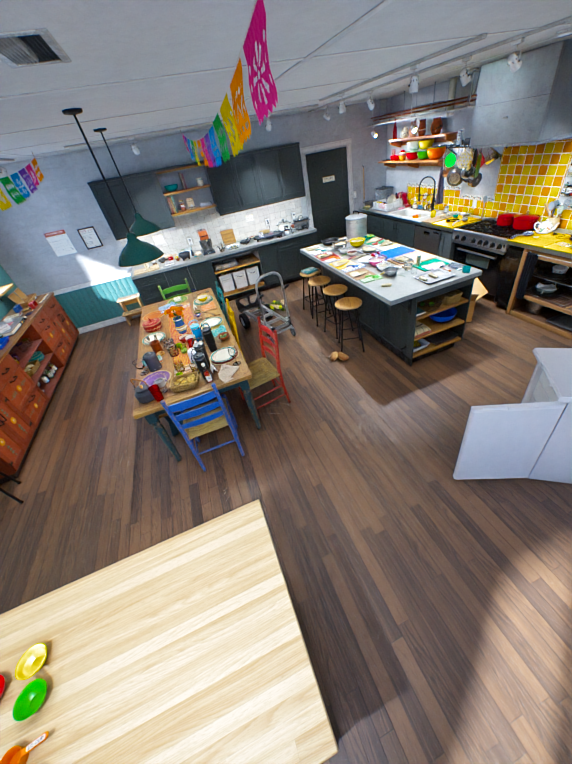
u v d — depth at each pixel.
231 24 1.061
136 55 1.181
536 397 2.337
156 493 2.732
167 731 0.981
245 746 0.932
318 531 2.258
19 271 5.016
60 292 5.365
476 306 4.443
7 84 1.230
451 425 2.836
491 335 3.837
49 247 4.996
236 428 3.222
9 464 3.005
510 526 2.092
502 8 1.472
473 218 4.681
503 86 3.322
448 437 2.736
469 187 4.765
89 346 5.330
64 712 1.053
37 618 1.295
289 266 6.025
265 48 0.761
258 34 0.796
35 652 1.187
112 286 5.616
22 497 2.923
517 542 2.011
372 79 2.874
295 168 5.429
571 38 2.780
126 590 1.330
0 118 1.752
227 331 3.351
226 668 1.080
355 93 3.891
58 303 5.240
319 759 0.892
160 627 1.205
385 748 1.430
